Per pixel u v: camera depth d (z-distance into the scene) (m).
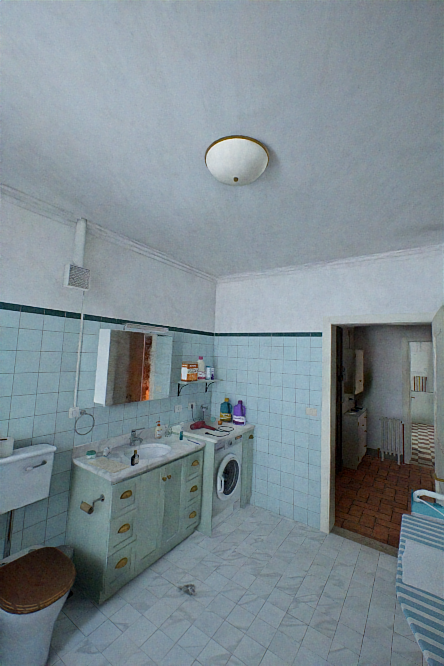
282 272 3.353
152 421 2.929
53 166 1.635
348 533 2.834
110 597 1.986
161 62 1.020
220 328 3.809
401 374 5.031
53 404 2.136
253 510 3.174
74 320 2.276
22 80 1.113
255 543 2.620
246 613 1.909
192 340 3.469
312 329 3.110
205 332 3.685
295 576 2.249
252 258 3.040
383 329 5.256
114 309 2.588
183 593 2.045
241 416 3.335
